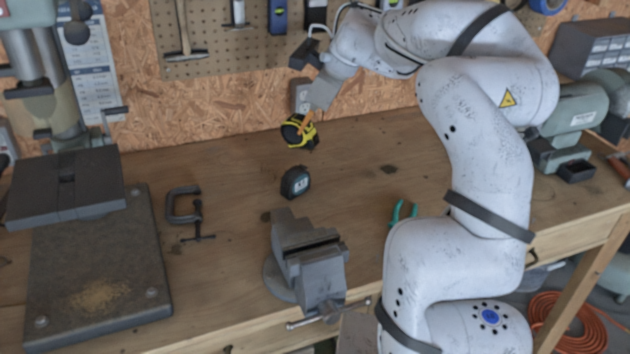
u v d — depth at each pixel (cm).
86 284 83.6
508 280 49.6
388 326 50.6
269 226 103.2
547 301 202.3
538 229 107.0
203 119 125.6
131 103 115.1
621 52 161.0
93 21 100.7
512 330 51.7
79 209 70.6
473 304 54.3
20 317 81.4
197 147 126.2
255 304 86.4
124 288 83.3
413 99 150.8
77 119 86.6
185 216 101.4
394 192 115.1
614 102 125.6
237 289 88.9
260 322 85.0
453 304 54.6
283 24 112.2
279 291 87.3
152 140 123.3
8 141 104.1
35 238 91.8
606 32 150.1
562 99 104.9
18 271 89.4
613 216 117.4
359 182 117.6
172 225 101.8
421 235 48.9
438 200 113.5
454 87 47.9
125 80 111.2
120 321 78.6
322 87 93.9
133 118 117.6
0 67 62.3
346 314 89.3
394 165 124.3
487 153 47.1
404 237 49.5
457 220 51.2
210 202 108.5
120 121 116.7
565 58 156.7
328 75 95.2
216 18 108.4
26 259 91.9
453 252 48.2
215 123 127.7
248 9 110.0
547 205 114.2
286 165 121.8
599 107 119.5
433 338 50.4
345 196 112.9
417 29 58.0
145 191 105.1
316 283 78.7
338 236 82.8
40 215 68.8
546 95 52.7
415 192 115.6
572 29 152.0
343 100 140.1
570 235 120.7
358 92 140.5
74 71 105.2
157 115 119.7
